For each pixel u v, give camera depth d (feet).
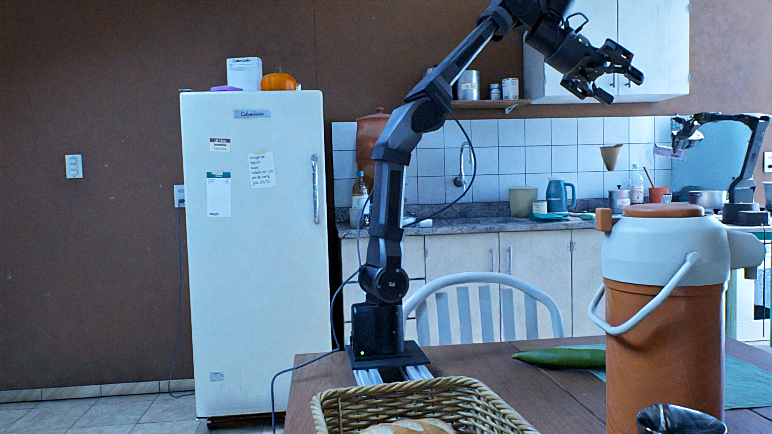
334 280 10.521
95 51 9.838
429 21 10.430
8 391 9.986
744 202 7.946
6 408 9.780
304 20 10.188
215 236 8.229
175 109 10.038
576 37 3.447
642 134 10.973
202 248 8.220
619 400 2.096
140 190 10.055
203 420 9.034
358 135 9.613
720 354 1.997
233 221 8.245
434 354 3.591
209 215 8.202
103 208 10.005
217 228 8.226
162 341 10.249
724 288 1.988
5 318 9.936
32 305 9.972
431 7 10.419
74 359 10.102
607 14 9.744
